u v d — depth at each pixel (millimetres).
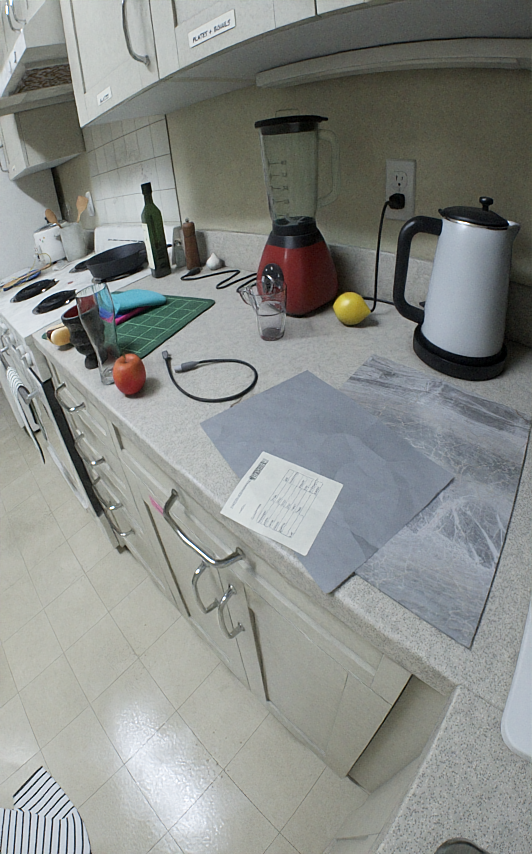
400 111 590
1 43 1037
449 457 412
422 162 609
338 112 680
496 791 167
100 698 1031
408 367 572
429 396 508
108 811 767
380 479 404
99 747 910
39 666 1111
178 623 1232
